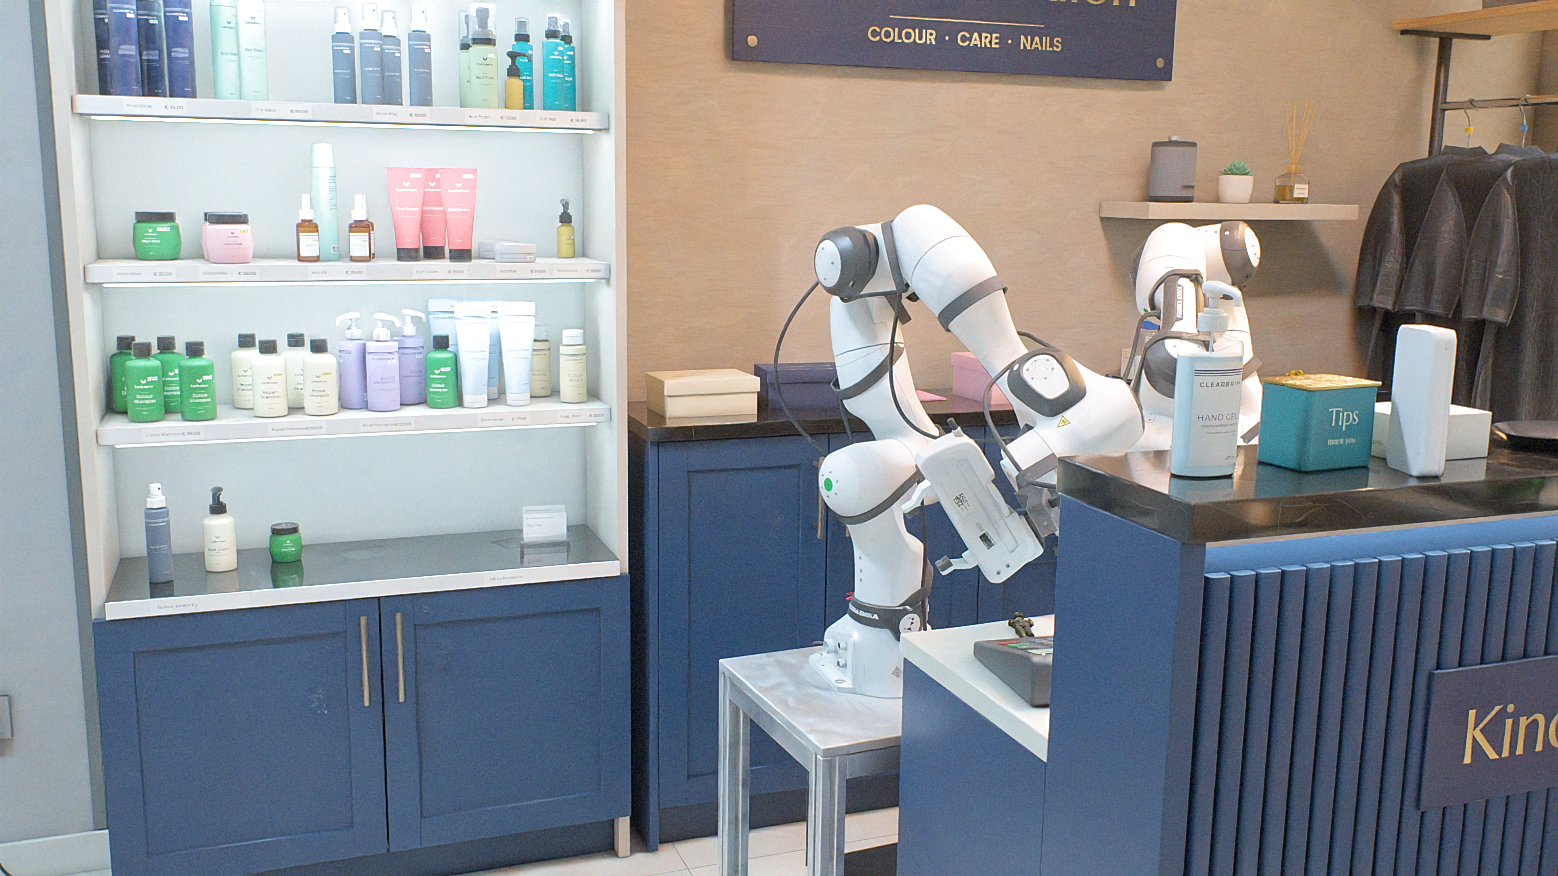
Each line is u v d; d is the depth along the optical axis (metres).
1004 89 3.167
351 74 2.570
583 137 2.806
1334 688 1.440
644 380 2.873
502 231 2.793
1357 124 3.536
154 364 2.441
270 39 2.582
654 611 2.740
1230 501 1.293
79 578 2.647
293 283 2.465
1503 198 3.103
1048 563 3.060
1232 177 3.287
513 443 2.875
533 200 2.804
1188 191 3.210
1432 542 1.472
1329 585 1.423
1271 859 1.450
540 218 2.816
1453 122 3.646
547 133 2.791
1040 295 3.293
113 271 2.339
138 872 2.464
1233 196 3.296
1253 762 1.418
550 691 2.687
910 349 3.195
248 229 2.449
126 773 2.428
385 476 2.794
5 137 2.482
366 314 2.727
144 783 2.448
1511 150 3.321
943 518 2.945
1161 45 3.252
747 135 2.969
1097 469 1.425
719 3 2.899
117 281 2.344
